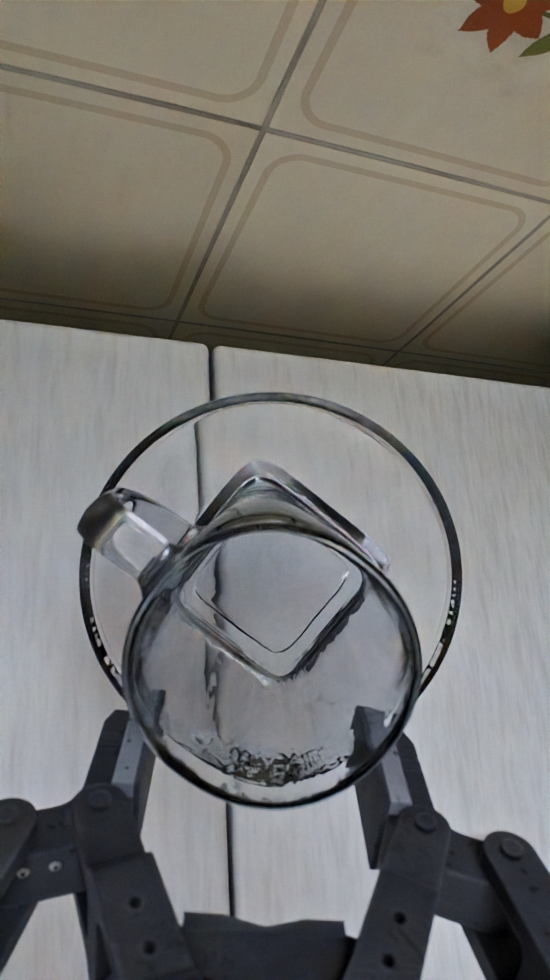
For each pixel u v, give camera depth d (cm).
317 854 36.3
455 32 29.9
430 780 39.8
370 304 51.8
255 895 34.6
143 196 38.9
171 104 32.8
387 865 13.9
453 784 40.3
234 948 12.0
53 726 33.4
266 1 28.0
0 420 36.6
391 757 17.2
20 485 36.1
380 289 49.9
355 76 31.9
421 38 30.1
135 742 16.7
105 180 37.5
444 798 39.8
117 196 38.8
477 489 47.1
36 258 43.8
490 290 50.9
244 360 43.2
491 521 46.8
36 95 31.7
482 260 47.1
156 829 33.8
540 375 66.3
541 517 48.5
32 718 33.2
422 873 13.8
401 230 43.4
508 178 39.2
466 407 48.8
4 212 39.4
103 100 32.3
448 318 54.6
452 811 39.8
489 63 31.5
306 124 34.5
